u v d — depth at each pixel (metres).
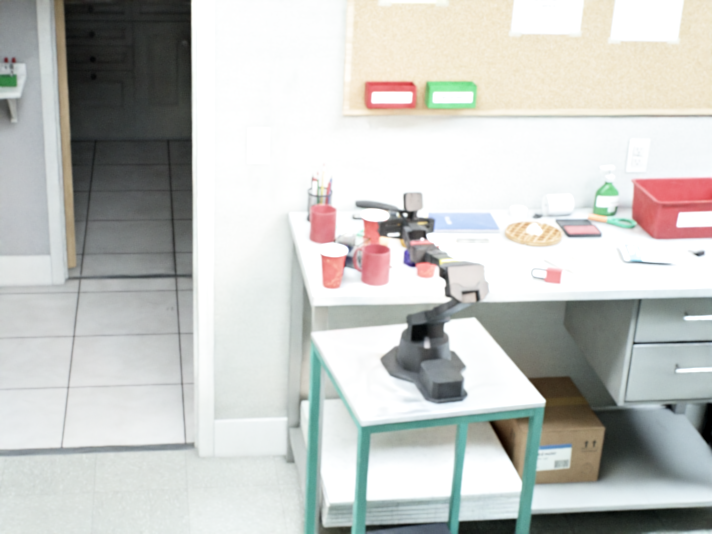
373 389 3.050
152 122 7.484
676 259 3.756
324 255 3.422
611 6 3.846
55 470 4.222
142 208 6.473
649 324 3.638
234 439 4.313
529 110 3.954
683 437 4.293
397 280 3.541
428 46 3.825
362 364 3.167
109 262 5.826
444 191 4.047
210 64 3.766
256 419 4.301
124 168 7.027
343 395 3.056
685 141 4.082
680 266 3.707
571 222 3.997
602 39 3.887
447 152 3.992
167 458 4.314
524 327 4.293
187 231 6.208
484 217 3.985
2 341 5.064
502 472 3.875
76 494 4.097
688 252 3.809
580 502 3.910
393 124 3.930
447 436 4.059
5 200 5.400
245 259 4.056
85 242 6.033
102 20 7.134
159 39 7.224
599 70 3.927
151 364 4.931
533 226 3.864
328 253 3.484
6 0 5.055
